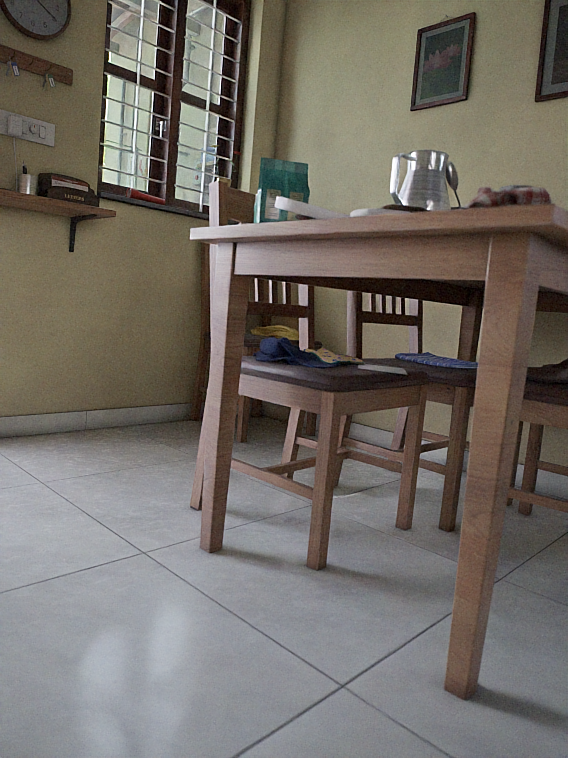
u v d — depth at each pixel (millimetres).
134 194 2452
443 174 1178
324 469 1258
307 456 2300
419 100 2358
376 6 2503
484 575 846
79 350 2373
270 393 1385
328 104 2719
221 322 1269
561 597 1243
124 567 1225
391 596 1194
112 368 2496
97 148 2301
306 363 1385
